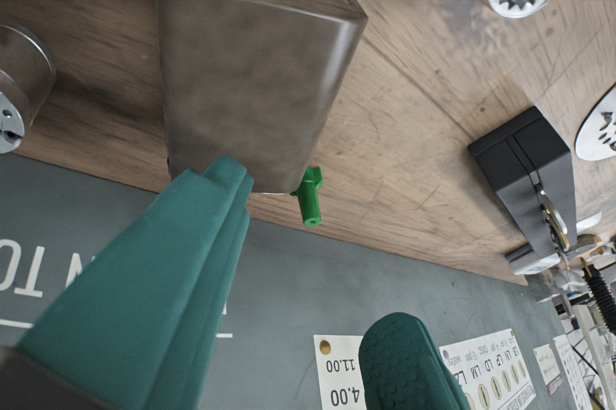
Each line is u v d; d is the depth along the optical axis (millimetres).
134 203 153
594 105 156
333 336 193
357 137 155
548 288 439
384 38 110
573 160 206
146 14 89
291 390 155
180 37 67
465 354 292
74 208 131
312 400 160
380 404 90
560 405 427
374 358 105
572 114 161
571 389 515
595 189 259
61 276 113
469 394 260
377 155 169
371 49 113
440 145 170
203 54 71
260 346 158
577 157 203
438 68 125
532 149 145
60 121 115
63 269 115
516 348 398
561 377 497
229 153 101
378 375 98
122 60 100
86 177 142
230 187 63
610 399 659
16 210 112
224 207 54
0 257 100
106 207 142
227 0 61
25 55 78
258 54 73
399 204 220
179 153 100
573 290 593
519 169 148
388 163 177
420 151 172
